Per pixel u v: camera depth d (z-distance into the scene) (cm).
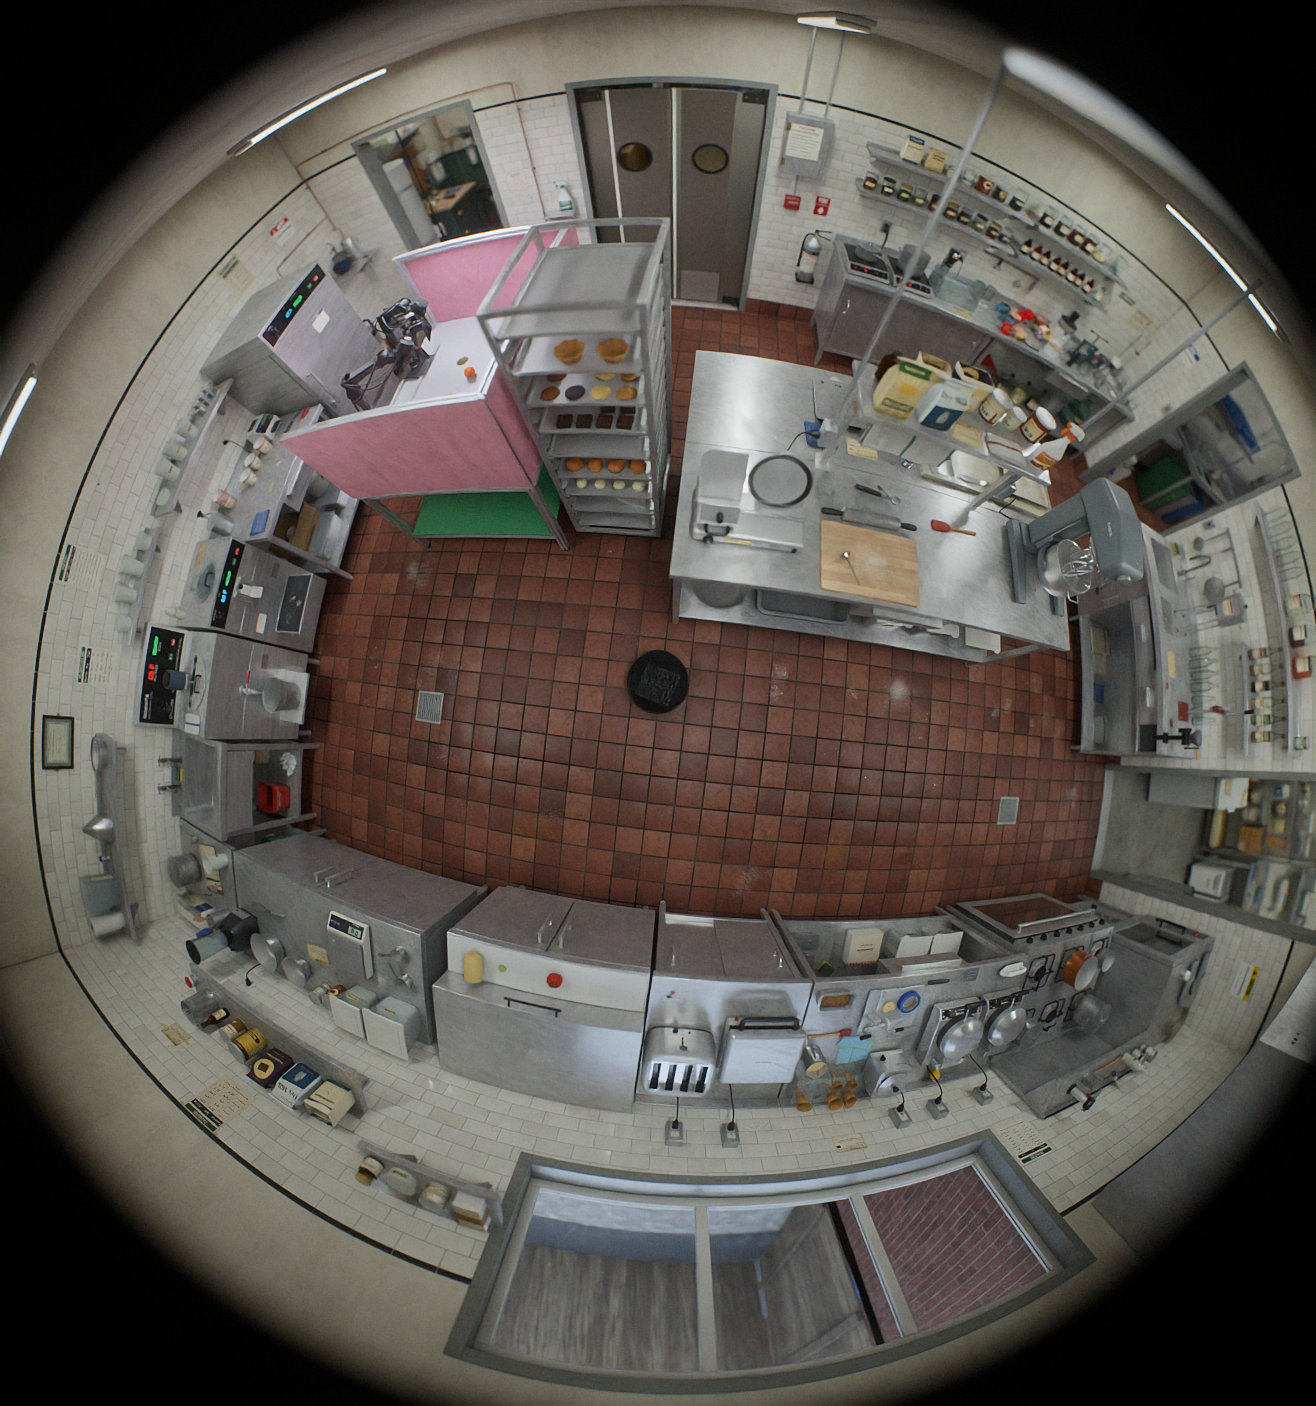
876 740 239.8
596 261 101.1
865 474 160.8
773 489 142.7
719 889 235.7
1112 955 127.6
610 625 250.1
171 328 77.4
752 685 244.8
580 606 251.6
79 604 82.4
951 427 107.0
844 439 162.6
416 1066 128.7
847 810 237.0
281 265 123.9
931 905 229.2
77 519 69.6
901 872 232.3
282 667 215.2
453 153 181.4
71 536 68.5
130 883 110.9
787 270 218.5
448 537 239.7
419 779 246.0
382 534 261.4
